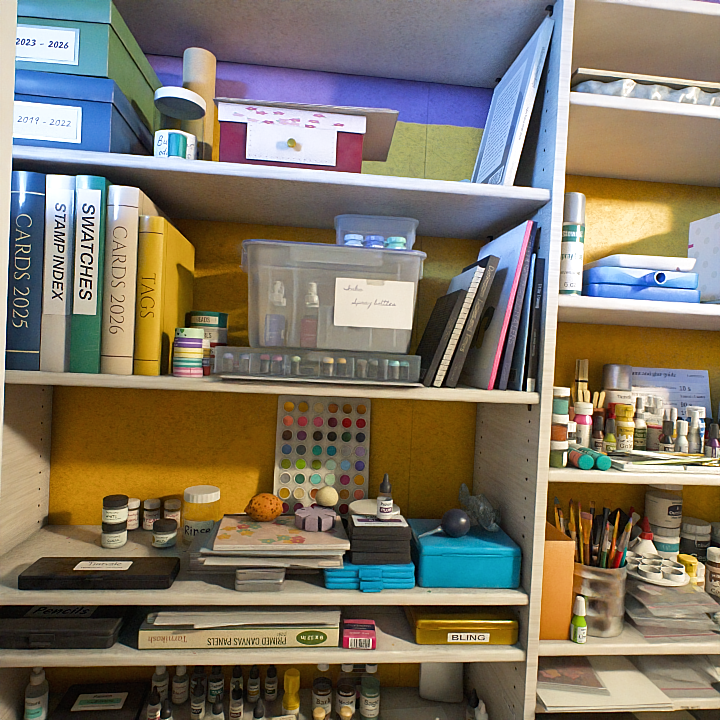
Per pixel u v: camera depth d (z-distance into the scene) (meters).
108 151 0.735
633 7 0.802
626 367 1.041
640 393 1.108
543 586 0.818
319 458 1.033
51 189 0.733
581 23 0.846
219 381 0.748
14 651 0.739
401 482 1.073
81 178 0.730
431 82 1.058
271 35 0.923
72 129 0.727
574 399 1.081
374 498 1.068
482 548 0.811
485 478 1.013
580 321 1.056
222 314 0.917
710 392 1.136
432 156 1.062
